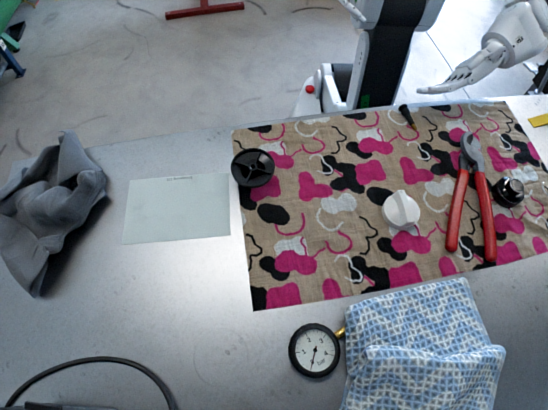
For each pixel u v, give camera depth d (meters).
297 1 2.246
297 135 0.544
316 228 0.466
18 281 0.403
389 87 0.870
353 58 1.946
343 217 0.473
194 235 0.464
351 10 0.518
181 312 0.415
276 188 0.497
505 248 0.447
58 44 2.099
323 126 0.553
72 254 0.452
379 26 0.728
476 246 0.449
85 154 0.505
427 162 0.516
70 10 2.308
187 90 1.832
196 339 0.400
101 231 0.468
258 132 0.548
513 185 0.454
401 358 0.340
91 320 0.409
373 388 0.344
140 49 2.021
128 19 2.193
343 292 0.424
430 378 0.329
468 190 0.492
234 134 0.547
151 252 0.453
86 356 0.388
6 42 1.986
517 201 0.456
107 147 0.540
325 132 0.546
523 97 0.592
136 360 0.388
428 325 0.390
